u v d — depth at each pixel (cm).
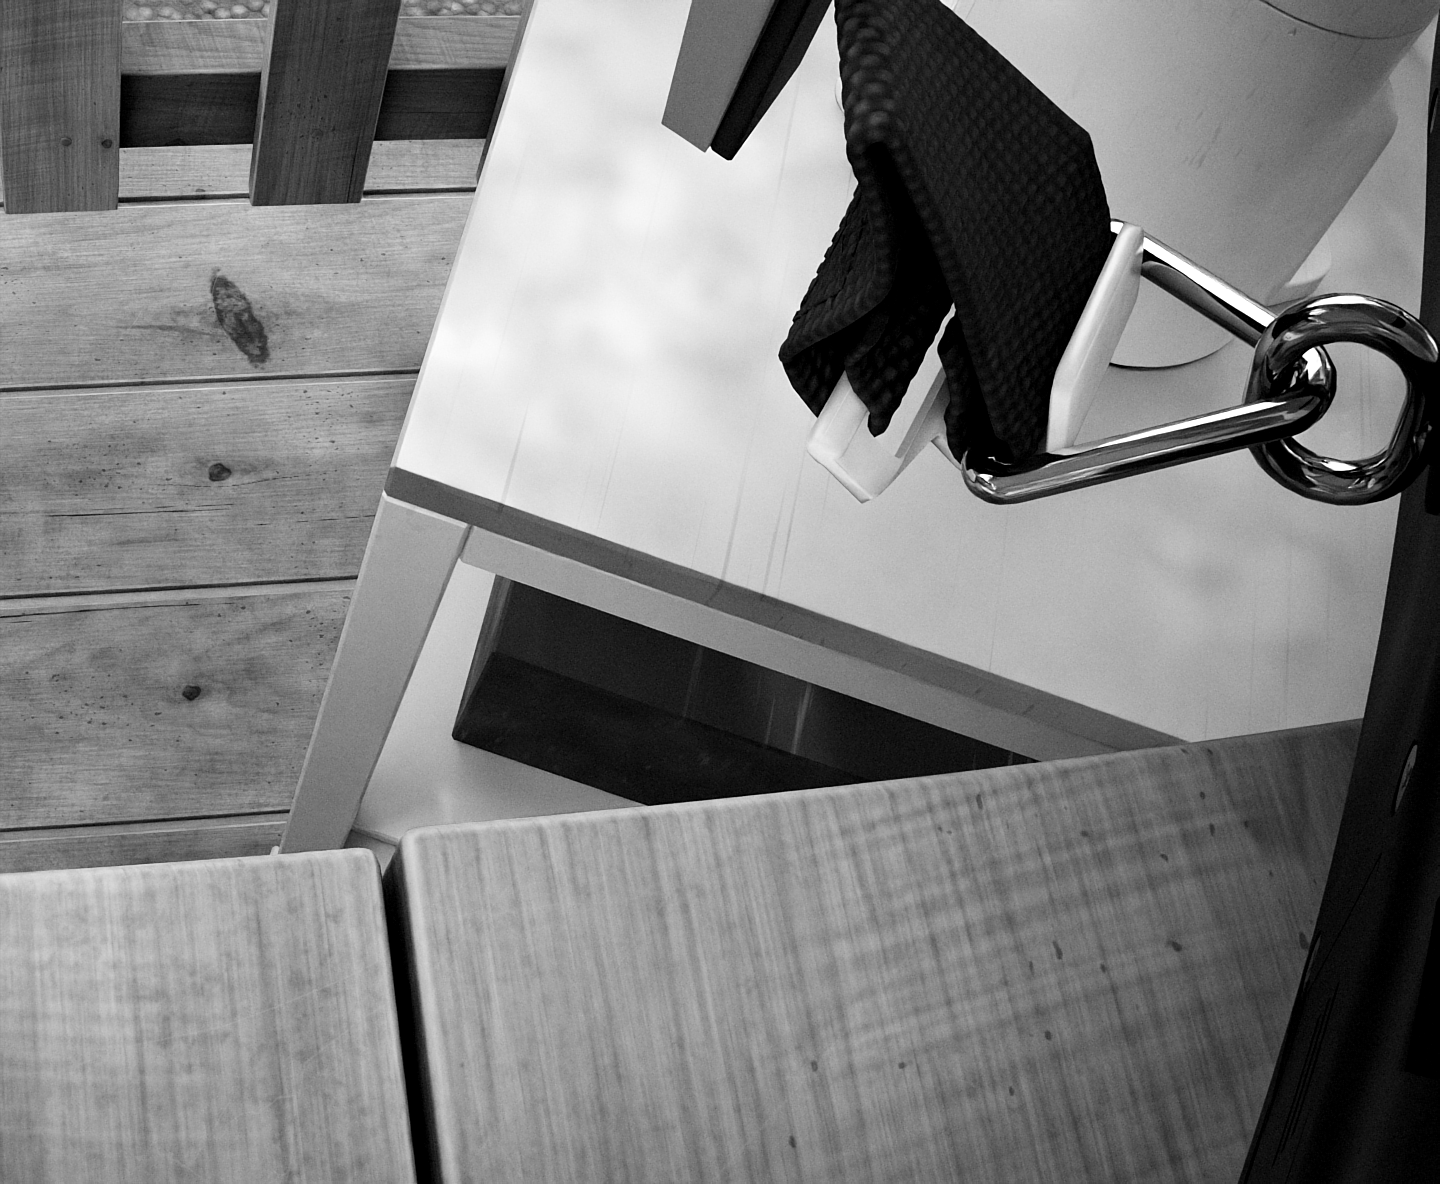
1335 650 51.1
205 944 24.7
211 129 109.2
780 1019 24.9
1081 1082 24.8
